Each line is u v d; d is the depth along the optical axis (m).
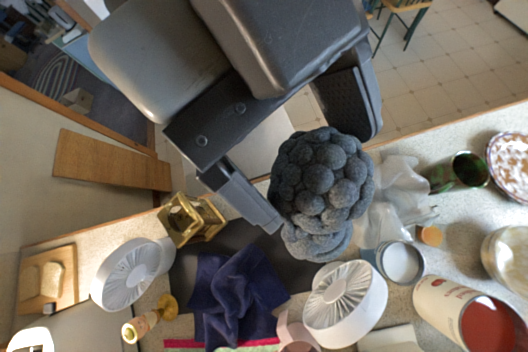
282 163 0.100
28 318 0.470
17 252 0.543
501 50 1.320
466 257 0.322
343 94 0.092
